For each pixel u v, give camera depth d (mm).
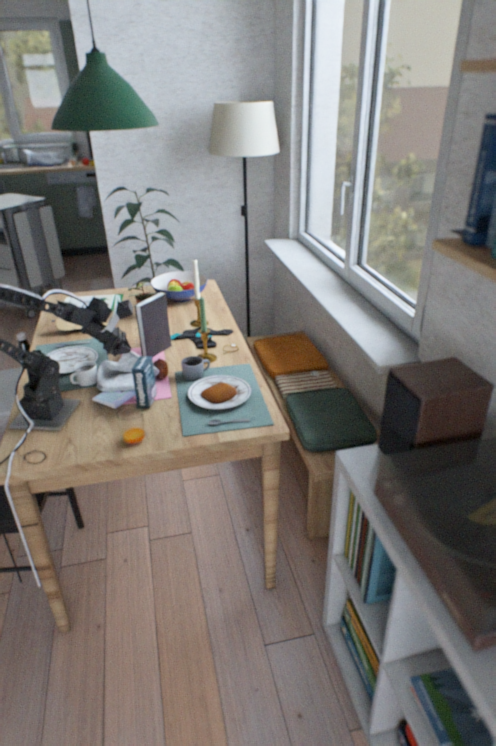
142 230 3144
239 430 1575
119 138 2874
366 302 2167
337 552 1606
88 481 1537
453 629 980
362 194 2126
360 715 1540
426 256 1653
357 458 1419
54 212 5356
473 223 1079
